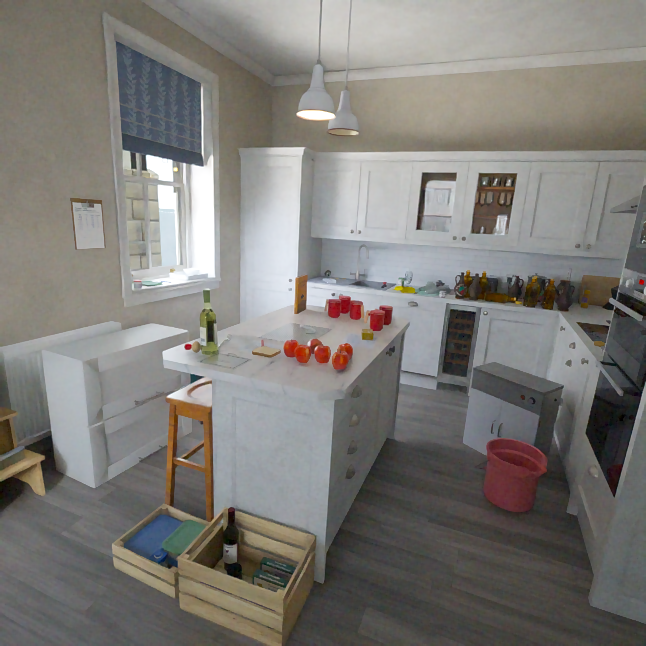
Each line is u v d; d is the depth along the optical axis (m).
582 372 2.480
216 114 3.752
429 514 2.277
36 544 1.929
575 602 1.783
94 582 1.750
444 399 3.808
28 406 2.416
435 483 2.555
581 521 2.235
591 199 3.424
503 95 3.790
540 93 3.682
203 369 1.738
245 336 2.222
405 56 3.760
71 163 2.584
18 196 2.328
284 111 4.588
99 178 2.778
